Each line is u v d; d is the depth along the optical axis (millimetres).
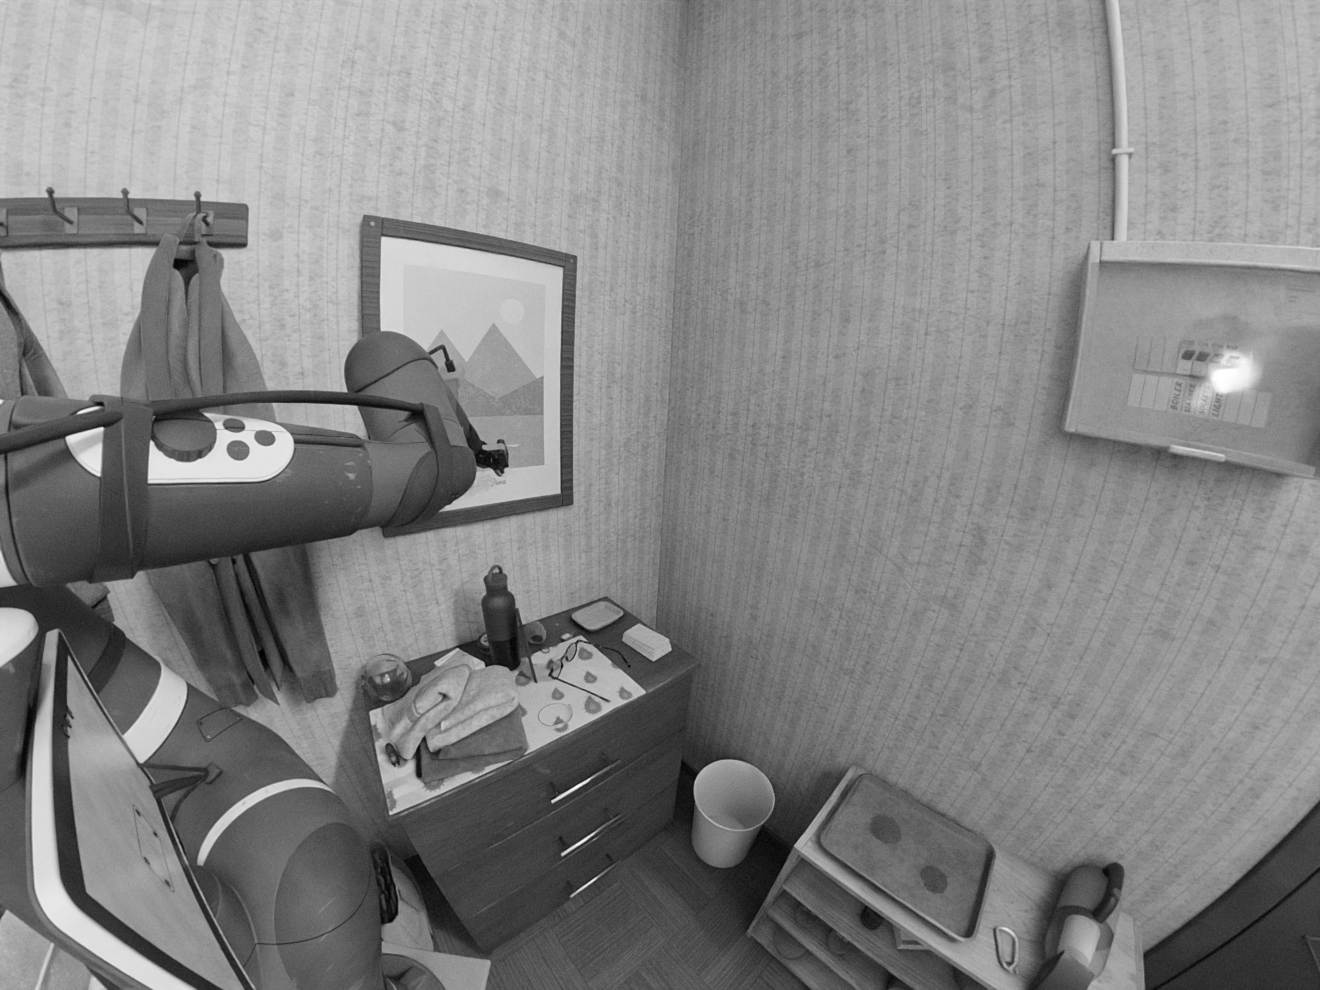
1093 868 398
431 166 563
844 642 820
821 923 678
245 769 226
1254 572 267
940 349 582
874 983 531
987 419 545
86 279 274
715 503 1062
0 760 51
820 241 700
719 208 866
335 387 580
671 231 976
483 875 598
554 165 714
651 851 1046
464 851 555
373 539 691
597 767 746
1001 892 466
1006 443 528
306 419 560
